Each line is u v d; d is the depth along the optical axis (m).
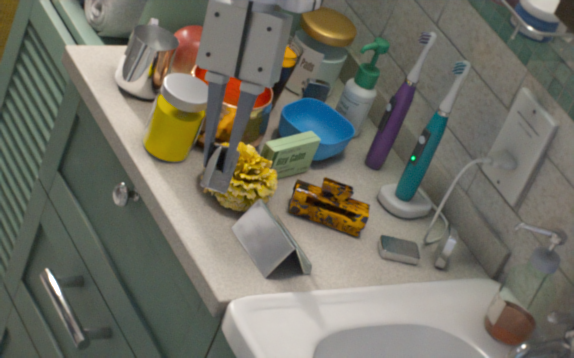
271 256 2.227
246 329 2.110
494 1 2.261
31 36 2.910
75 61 2.478
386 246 2.352
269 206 2.355
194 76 2.395
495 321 2.271
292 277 2.244
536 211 2.335
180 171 2.348
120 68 2.447
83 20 2.829
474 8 2.435
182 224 2.254
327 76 2.596
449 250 2.355
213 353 2.212
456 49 2.474
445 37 2.494
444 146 2.501
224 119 2.374
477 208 2.442
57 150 2.582
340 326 2.192
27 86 2.928
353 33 2.582
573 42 2.263
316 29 2.553
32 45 2.915
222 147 2.103
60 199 2.578
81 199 2.536
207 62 2.071
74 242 2.542
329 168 2.483
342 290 2.242
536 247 2.239
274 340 2.121
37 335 2.662
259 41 2.046
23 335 2.706
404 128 2.559
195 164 2.374
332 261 2.303
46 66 2.874
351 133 2.505
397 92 2.456
